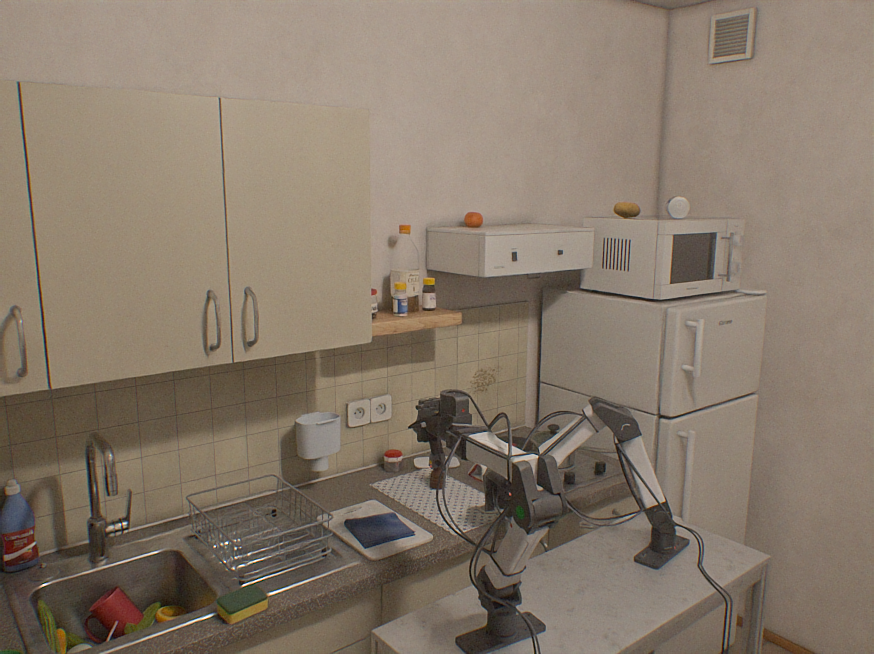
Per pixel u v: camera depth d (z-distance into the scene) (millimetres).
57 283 1503
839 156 2576
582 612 1667
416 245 2431
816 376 2730
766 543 2969
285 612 1629
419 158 2383
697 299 2501
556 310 2731
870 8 2444
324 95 2141
